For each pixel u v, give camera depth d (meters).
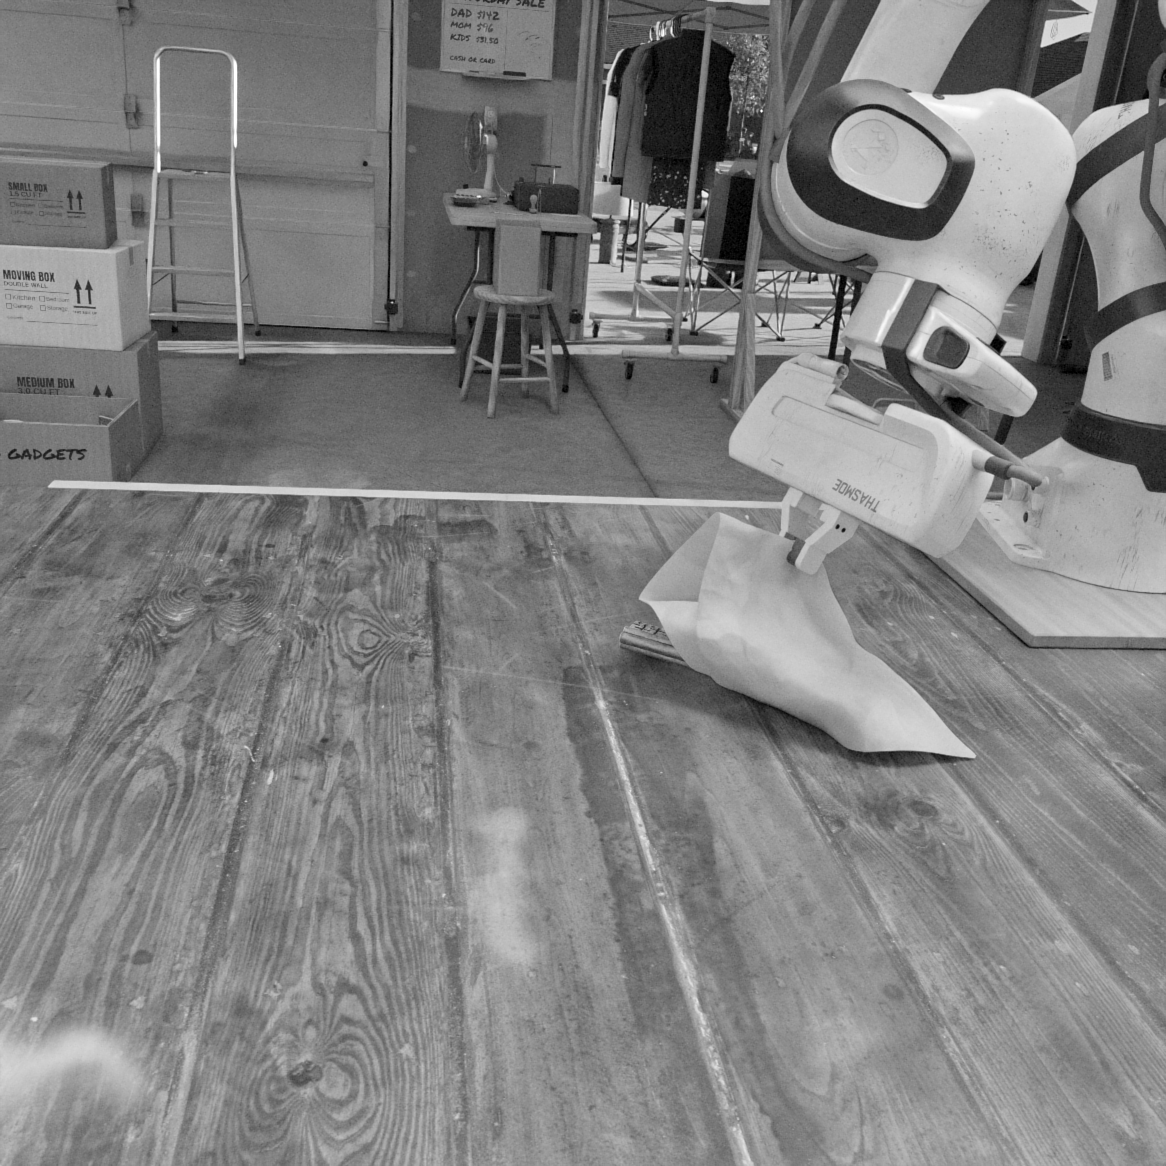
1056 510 1.009
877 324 0.735
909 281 0.727
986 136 0.713
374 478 3.818
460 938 0.532
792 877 0.595
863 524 1.145
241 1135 0.424
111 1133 0.420
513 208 5.233
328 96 5.729
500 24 5.761
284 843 0.589
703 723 0.741
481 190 5.723
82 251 3.528
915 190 0.702
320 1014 0.482
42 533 0.958
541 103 5.935
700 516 1.130
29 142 5.622
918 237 0.717
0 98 5.532
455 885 0.568
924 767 0.710
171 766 0.648
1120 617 0.932
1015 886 0.603
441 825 0.614
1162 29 6.227
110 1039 0.461
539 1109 0.445
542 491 3.825
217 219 5.869
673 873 0.591
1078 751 0.744
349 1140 0.425
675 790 0.664
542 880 0.577
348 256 6.027
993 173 0.712
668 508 1.146
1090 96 6.378
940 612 0.946
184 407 4.467
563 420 4.726
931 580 1.014
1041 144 0.710
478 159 5.995
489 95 5.887
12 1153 0.409
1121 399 0.963
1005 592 0.965
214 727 0.690
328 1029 0.475
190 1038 0.465
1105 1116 0.463
